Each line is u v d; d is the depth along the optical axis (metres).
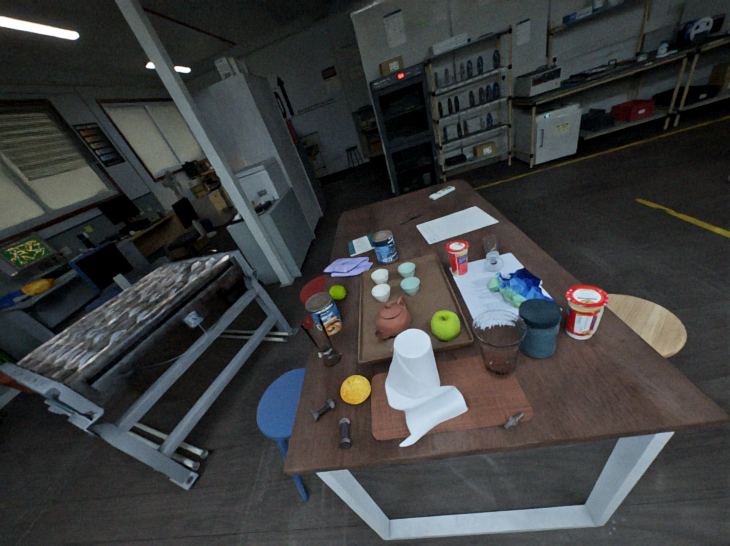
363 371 0.705
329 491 1.158
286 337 2.088
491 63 3.209
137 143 4.712
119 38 3.529
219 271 1.569
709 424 0.430
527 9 2.935
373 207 1.687
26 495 1.619
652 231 1.820
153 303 1.401
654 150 2.720
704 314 1.278
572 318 0.579
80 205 3.572
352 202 4.339
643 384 0.492
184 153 5.739
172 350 2.427
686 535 0.786
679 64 3.186
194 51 4.889
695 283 1.420
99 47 3.561
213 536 1.152
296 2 4.446
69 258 3.316
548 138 3.080
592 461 0.981
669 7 2.904
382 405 0.612
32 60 3.277
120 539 1.254
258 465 1.343
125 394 2.119
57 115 3.502
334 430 0.600
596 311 0.540
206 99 5.909
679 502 0.841
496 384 0.572
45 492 1.595
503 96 3.181
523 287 0.715
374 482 1.135
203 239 4.793
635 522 0.836
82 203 3.614
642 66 2.660
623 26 3.002
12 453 1.960
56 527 1.396
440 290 0.864
